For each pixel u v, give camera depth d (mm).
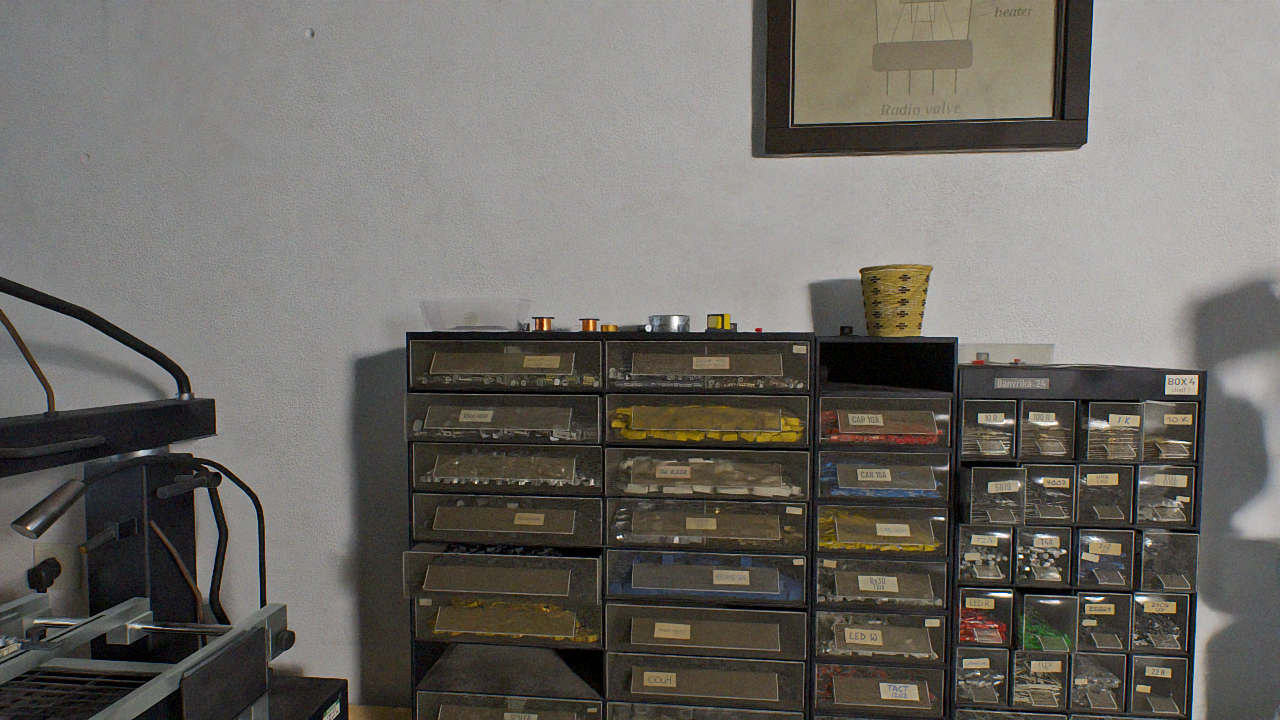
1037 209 845
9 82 976
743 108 875
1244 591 843
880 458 836
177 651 777
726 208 883
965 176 852
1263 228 820
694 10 875
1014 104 829
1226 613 847
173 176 958
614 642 757
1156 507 689
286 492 965
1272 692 846
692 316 895
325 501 960
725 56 874
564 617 799
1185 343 836
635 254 898
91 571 740
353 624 965
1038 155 842
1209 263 828
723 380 736
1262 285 824
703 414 732
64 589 999
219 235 956
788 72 839
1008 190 847
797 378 792
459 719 787
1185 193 827
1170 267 833
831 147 839
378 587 958
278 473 965
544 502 828
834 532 738
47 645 585
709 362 705
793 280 879
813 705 721
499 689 764
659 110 886
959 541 700
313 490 961
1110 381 675
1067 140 812
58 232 980
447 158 917
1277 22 808
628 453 907
